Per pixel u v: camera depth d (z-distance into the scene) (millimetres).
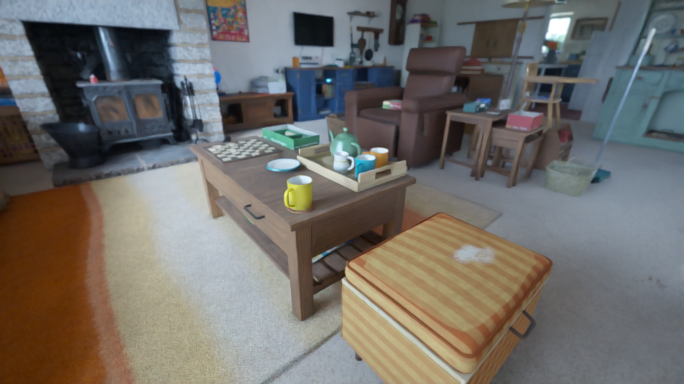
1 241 1523
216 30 3646
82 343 993
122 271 1325
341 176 1128
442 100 2489
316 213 931
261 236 1392
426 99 2354
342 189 1105
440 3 6170
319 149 1583
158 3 2545
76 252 1450
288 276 1143
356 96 2783
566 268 1405
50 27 2560
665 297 1241
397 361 728
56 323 1064
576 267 1413
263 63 4177
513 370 938
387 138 2569
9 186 2168
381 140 2627
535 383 901
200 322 1079
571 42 7025
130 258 1411
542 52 7717
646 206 2028
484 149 2291
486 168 2381
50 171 2456
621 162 2917
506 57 5484
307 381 896
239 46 3895
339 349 996
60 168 2360
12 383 870
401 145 2510
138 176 2366
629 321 1122
